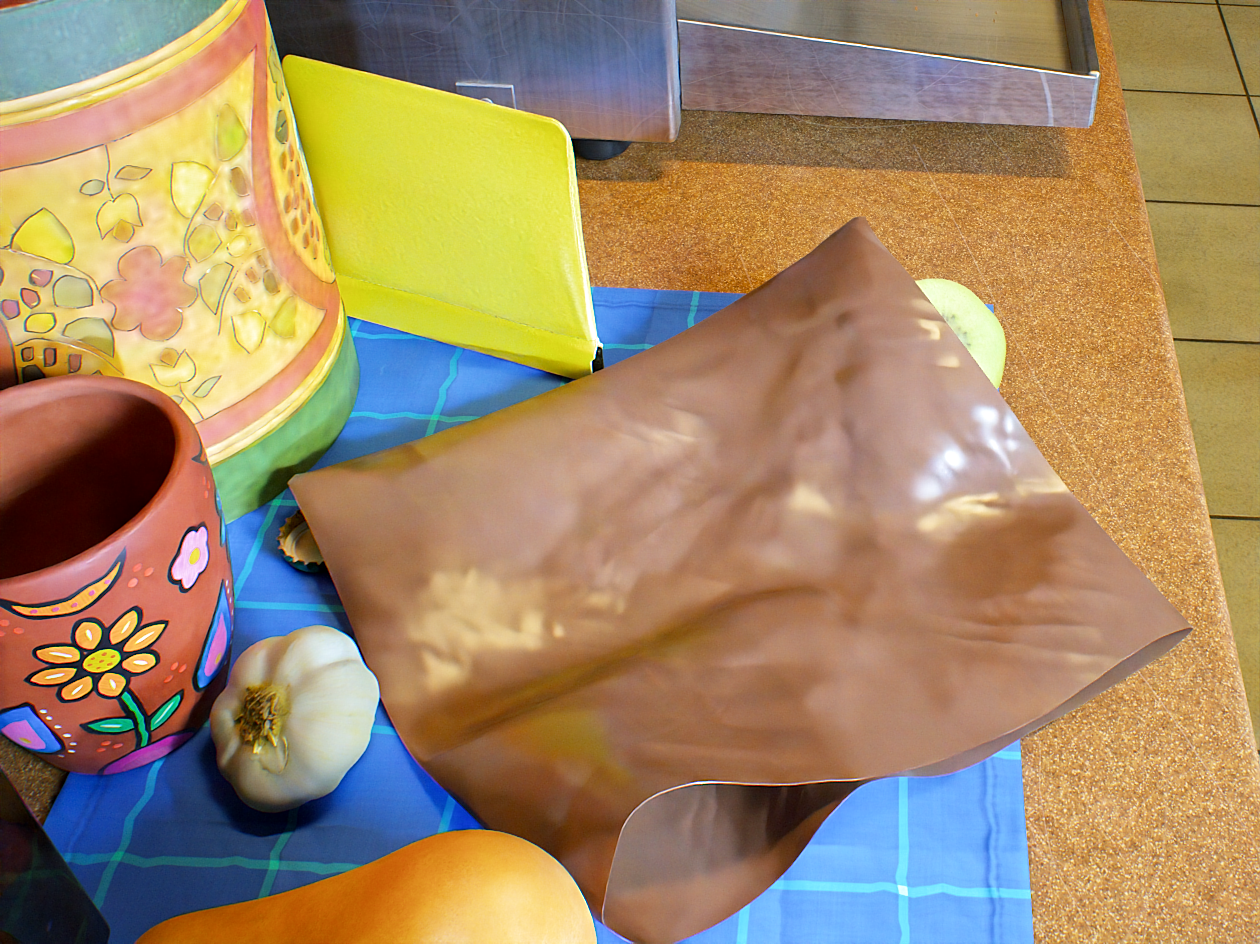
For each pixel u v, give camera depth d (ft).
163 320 1.456
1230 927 1.326
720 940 1.292
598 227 2.084
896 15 2.349
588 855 1.211
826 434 1.693
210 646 1.361
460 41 2.021
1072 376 1.884
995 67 2.095
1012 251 2.081
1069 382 1.875
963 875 1.348
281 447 1.640
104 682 1.267
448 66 2.045
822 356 1.723
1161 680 1.529
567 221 1.673
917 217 2.134
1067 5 2.358
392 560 1.527
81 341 1.422
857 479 1.678
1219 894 1.349
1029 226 2.129
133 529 1.220
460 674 1.478
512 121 1.618
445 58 2.037
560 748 1.305
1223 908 1.339
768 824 1.360
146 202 1.386
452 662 1.483
